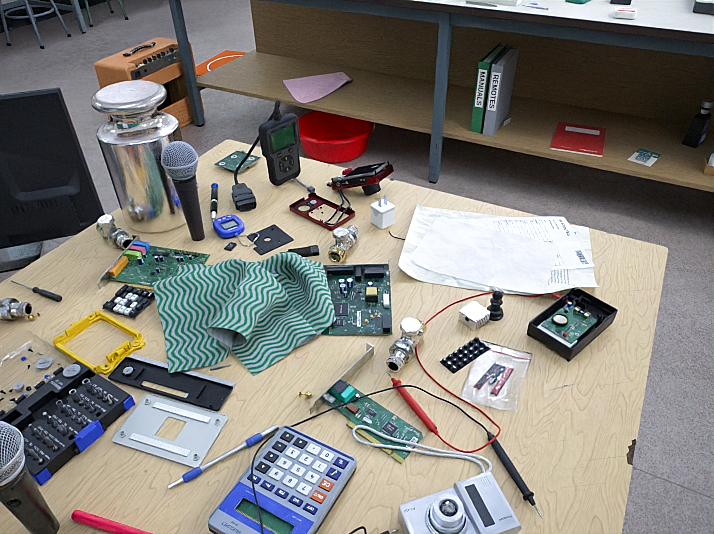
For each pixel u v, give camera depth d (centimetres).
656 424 149.6
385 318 76.7
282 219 98.6
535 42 249.4
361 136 258.4
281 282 83.2
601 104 250.9
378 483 59.0
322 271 83.7
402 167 262.9
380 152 275.2
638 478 137.5
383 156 271.9
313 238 93.9
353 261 88.8
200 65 376.1
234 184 108.5
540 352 73.1
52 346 75.3
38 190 200.1
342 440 63.2
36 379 70.9
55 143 192.6
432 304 80.6
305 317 77.7
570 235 93.2
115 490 58.8
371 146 280.4
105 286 85.0
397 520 55.8
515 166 261.9
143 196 91.2
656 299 80.7
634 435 63.0
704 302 186.8
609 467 60.0
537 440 62.7
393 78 287.5
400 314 79.1
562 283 82.7
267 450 60.3
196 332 76.8
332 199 103.5
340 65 303.0
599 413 65.4
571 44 242.9
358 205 101.8
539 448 61.9
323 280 81.0
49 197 200.7
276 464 58.9
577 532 54.6
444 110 231.1
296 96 270.0
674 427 148.8
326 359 72.7
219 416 65.8
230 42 418.0
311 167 113.3
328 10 288.2
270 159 101.9
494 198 240.1
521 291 81.5
